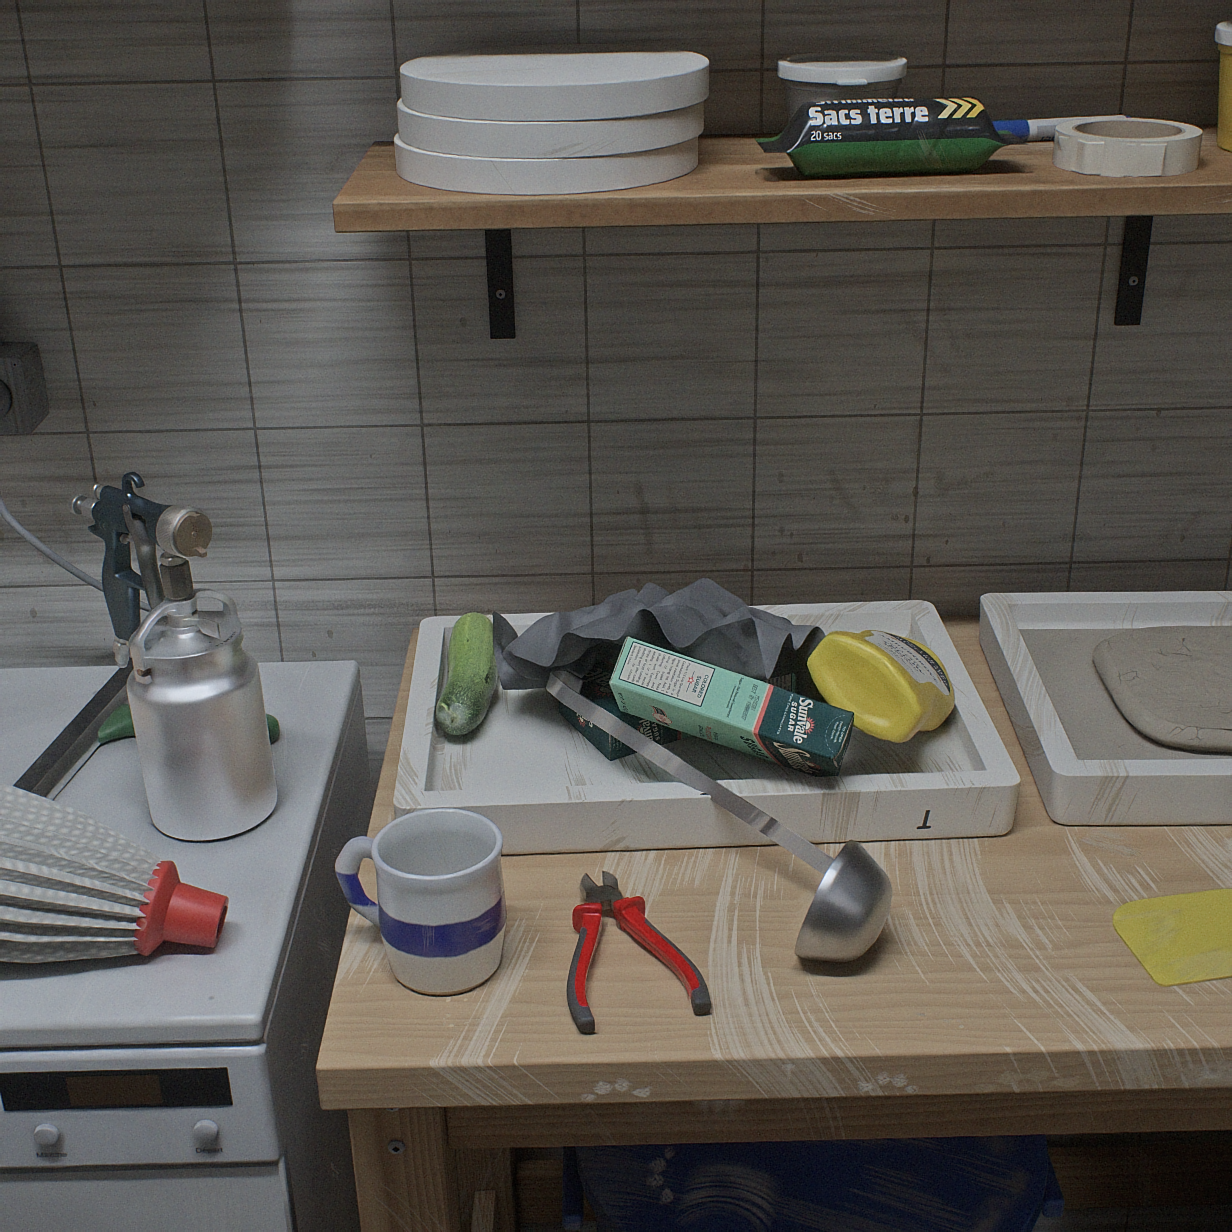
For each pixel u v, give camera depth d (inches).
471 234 55.64
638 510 60.06
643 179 46.48
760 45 53.18
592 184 45.77
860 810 47.62
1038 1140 54.57
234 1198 44.29
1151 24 53.10
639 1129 43.39
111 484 59.28
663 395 58.19
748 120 54.18
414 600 61.46
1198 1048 40.12
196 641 47.21
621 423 58.61
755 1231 50.81
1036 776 50.51
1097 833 48.48
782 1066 40.14
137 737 48.21
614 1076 40.19
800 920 44.89
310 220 55.34
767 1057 40.03
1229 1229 75.91
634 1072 40.14
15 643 61.95
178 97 53.56
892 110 46.22
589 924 43.71
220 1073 42.21
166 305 56.51
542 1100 40.47
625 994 42.18
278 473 59.21
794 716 46.41
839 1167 52.76
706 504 60.00
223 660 47.30
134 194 54.88
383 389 57.92
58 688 57.85
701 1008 41.18
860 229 55.79
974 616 61.81
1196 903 45.14
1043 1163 53.71
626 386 58.03
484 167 45.62
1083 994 41.87
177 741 47.26
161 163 54.46
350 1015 41.62
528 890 46.38
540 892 46.28
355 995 42.33
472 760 51.04
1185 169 46.91
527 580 61.19
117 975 43.24
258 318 56.76
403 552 60.62
